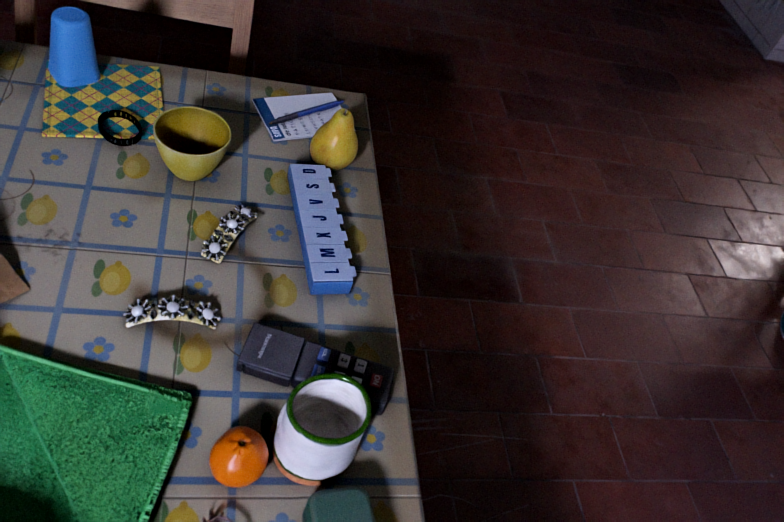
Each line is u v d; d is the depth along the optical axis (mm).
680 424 1902
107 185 954
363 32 2806
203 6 1411
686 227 2491
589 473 1730
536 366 1909
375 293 947
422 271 2034
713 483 1802
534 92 2832
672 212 2529
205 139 1017
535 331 1991
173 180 990
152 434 724
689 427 1903
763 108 3240
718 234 2512
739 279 2376
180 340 826
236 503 718
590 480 1719
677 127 2932
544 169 2507
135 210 937
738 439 1918
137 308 816
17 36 1382
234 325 858
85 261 865
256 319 872
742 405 2003
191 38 2494
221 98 1134
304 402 756
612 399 1900
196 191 987
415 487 779
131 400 744
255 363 803
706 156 2839
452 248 2127
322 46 2667
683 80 3224
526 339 1963
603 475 1736
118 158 991
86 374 750
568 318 2056
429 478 1616
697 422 1921
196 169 956
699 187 2679
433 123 2522
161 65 1151
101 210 923
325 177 1032
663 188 2615
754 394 2043
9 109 1001
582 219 2375
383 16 2927
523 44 3070
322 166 1046
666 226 2466
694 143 2882
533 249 2215
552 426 1793
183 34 2497
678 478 1786
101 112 1039
